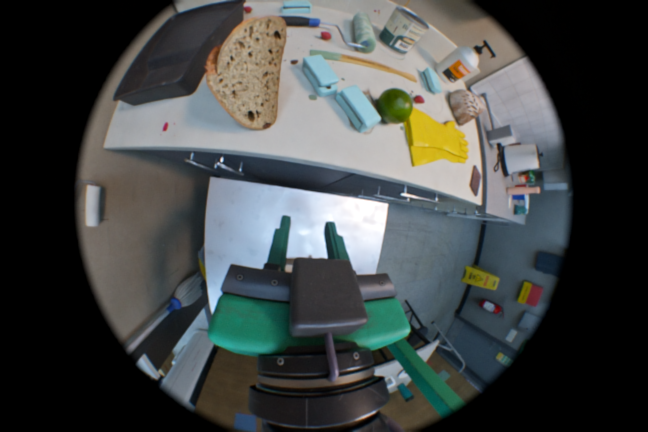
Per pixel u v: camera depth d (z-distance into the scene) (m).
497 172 0.405
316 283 0.058
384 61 0.269
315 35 0.233
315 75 0.203
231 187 0.378
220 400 0.311
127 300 0.172
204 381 0.427
